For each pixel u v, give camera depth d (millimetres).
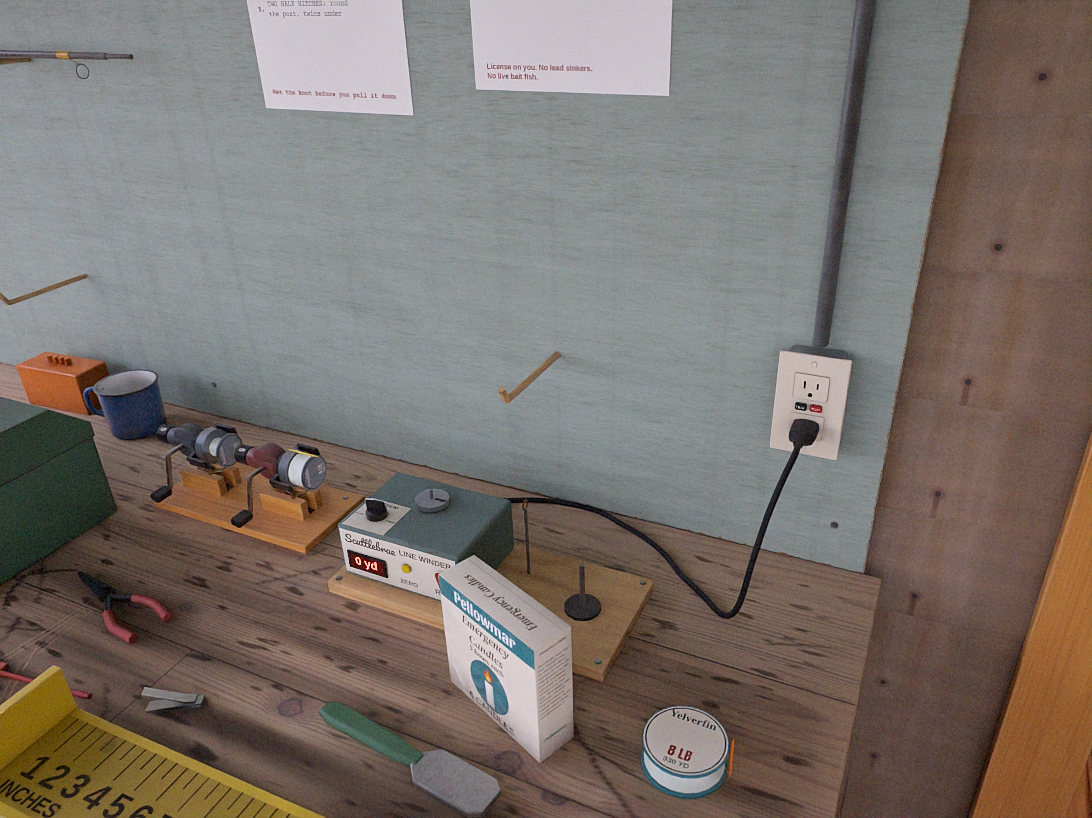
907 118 732
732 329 891
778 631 881
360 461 1210
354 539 926
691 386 943
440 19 879
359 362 1152
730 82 782
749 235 838
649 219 877
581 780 728
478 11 856
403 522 927
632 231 891
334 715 784
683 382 945
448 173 958
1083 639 878
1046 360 798
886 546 962
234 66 1022
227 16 994
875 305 815
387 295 1077
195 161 1119
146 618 928
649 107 825
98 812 705
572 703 747
